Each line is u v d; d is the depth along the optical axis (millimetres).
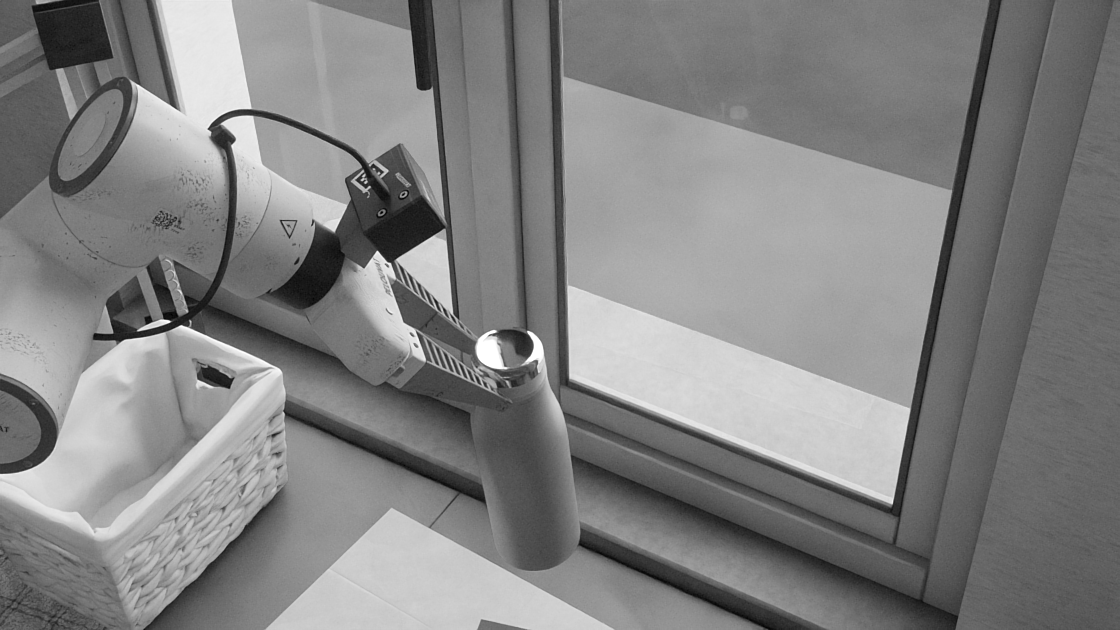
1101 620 1090
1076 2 873
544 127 1175
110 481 1325
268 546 1337
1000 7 915
